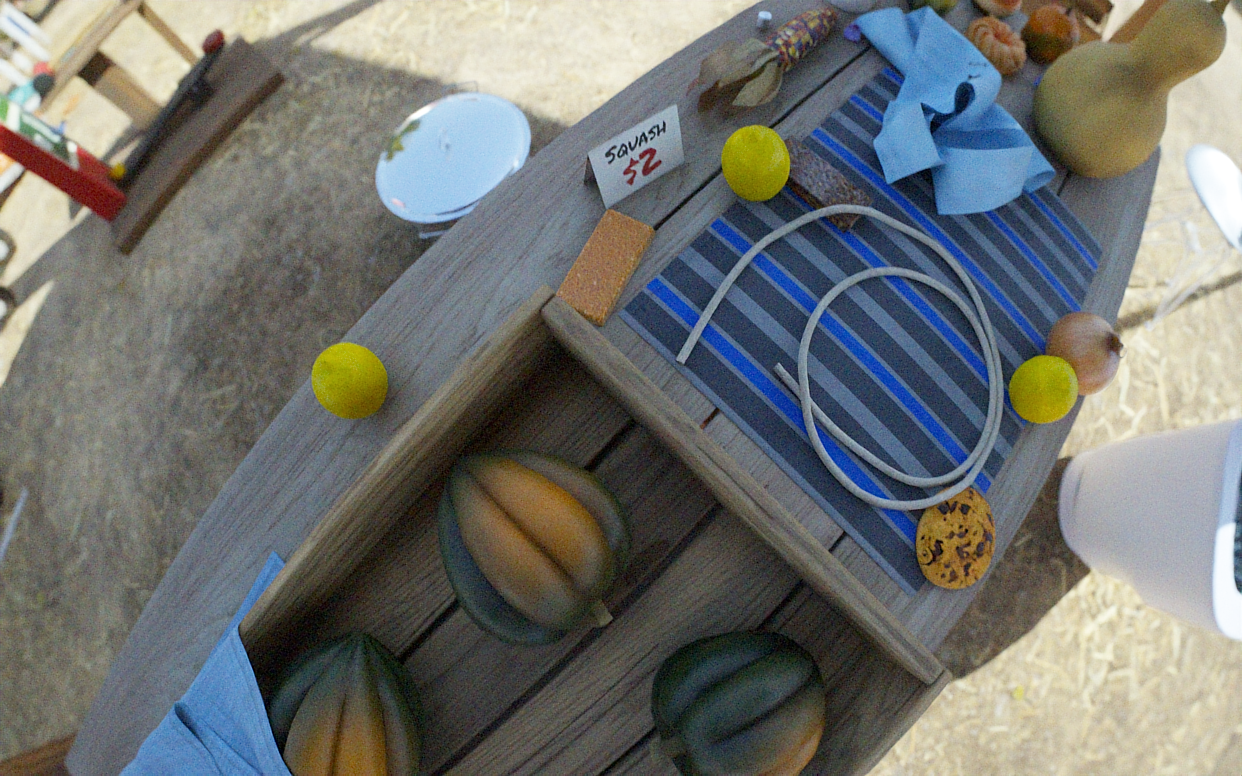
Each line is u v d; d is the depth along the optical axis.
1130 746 0.803
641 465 0.333
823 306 0.354
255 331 1.135
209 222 1.223
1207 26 0.160
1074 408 0.338
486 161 0.936
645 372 0.357
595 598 0.233
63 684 0.931
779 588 0.313
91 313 1.198
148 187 1.216
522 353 0.295
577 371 0.346
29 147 0.744
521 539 0.220
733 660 0.239
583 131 0.400
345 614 0.318
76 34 0.785
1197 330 1.040
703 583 0.316
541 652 0.311
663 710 0.233
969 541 0.309
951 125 0.339
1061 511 0.956
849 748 0.230
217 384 1.112
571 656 0.321
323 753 0.195
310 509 0.345
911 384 0.347
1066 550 0.948
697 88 0.406
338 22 1.380
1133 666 0.859
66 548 1.031
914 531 0.326
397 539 0.328
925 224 0.373
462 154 0.936
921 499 0.331
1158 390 1.010
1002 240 0.369
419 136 0.956
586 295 0.359
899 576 0.321
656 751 0.229
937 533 0.312
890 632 0.224
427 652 0.312
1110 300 0.356
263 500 0.348
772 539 0.252
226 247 1.197
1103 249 0.366
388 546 0.327
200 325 1.151
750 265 0.369
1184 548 0.538
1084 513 0.854
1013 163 0.308
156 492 1.060
